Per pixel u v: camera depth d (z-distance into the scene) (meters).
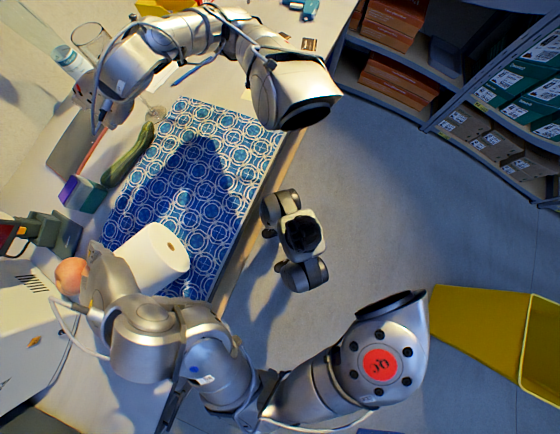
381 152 1.370
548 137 0.867
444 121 1.244
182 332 0.137
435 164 1.362
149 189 0.374
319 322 1.169
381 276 1.218
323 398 0.147
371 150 1.372
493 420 1.015
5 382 0.227
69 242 0.343
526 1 0.556
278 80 0.162
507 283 1.195
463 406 1.032
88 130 0.395
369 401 0.124
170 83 0.425
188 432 1.014
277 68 0.167
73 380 0.301
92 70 0.167
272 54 0.193
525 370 0.683
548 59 0.657
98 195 0.346
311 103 0.169
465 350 0.740
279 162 1.137
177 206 0.368
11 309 0.230
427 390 1.068
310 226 0.419
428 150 1.382
